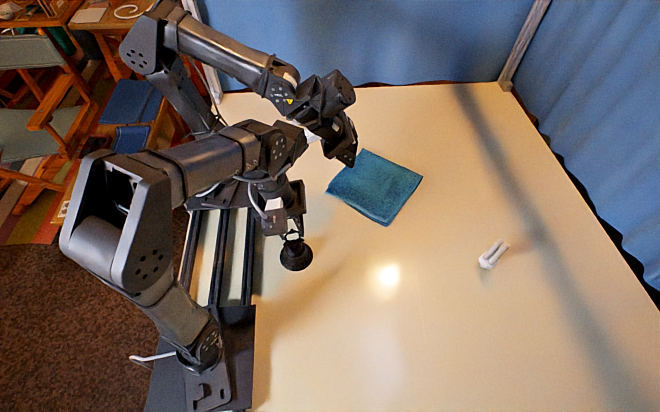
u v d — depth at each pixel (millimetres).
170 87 639
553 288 748
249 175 556
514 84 1200
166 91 649
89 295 1637
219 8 955
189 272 742
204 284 746
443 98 1159
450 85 1205
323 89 591
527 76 1127
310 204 881
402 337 682
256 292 736
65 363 1455
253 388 625
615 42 804
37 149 1631
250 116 1092
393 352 665
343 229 836
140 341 1512
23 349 1487
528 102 1122
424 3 988
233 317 677
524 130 1064
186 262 758
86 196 337
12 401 1368
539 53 1064
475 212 871
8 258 1752
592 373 646
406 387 628
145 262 329
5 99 2545
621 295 740
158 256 343
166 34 550
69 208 324
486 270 773
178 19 543
